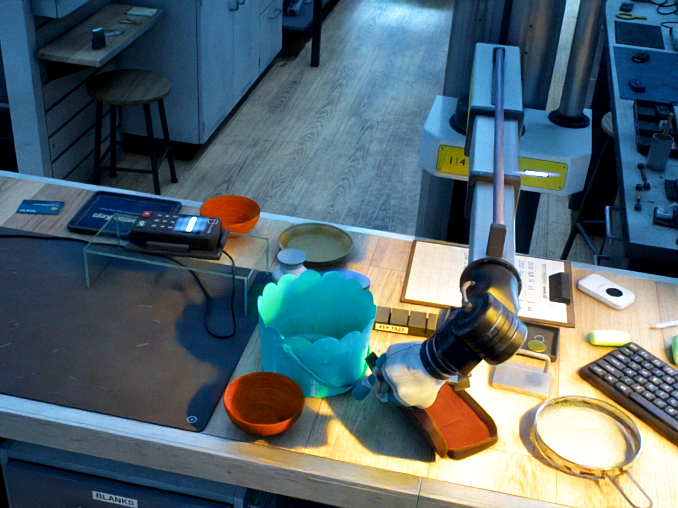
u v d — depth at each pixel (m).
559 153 1.870
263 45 4.523
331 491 1.323
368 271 1.768
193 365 1.495
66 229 1.832
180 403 1.416
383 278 1.750
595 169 3.090
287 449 1.350
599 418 1.447
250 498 1.475
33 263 1.717
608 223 2.067
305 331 1.582
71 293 1.644
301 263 1.598
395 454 1.354
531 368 1.528
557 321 1.658
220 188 3.731
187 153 3.902
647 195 2.019
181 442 1.349
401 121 4.405
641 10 3.208
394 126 4.351
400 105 4.570
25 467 1.474
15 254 1.740
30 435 1.397
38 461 1.478
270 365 1.450
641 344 1.621
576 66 1.931
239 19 4.064
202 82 3.710
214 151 4.012
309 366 1.408
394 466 1.334
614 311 1.702
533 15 1.967
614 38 2.929
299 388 1.387
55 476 1.463
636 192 2.028
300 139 4.168
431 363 1.185
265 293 1.483
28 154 3.270
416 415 1.299
